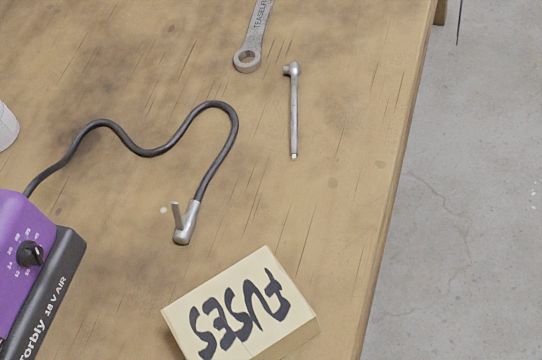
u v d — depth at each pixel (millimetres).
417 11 779
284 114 724
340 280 602
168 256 647
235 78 767
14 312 569
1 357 566
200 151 715
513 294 1467
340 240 625
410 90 715
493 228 1566
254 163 693
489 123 1738
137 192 698
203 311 553
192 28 829
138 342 601
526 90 1779
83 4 895
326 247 624
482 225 1576
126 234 670
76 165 733
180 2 862
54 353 608
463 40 1919
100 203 698
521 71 1819
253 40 786
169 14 852
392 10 787
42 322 605
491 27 1929
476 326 1441
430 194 1648
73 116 777
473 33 1928
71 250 635
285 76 756
